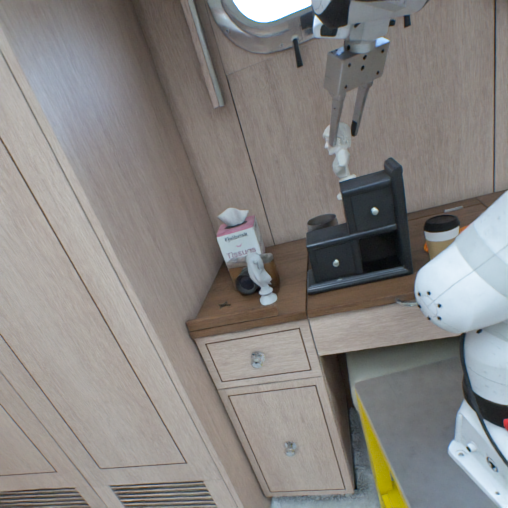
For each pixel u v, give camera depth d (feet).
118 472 3.576
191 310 3.222
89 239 2.297
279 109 3.446
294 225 3.992
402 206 2.503
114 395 3.010
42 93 1.963
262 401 3.372
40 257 2.426
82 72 2.333
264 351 3.071
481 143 3.331
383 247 2.912
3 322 2.784
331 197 3.780
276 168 3.720
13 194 2.221
